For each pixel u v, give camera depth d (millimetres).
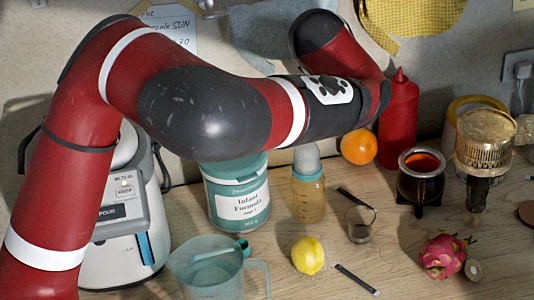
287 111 893
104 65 855
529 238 1449
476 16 1526
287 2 1348
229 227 1504
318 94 956
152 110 816
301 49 1178
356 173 1623
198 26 1415
